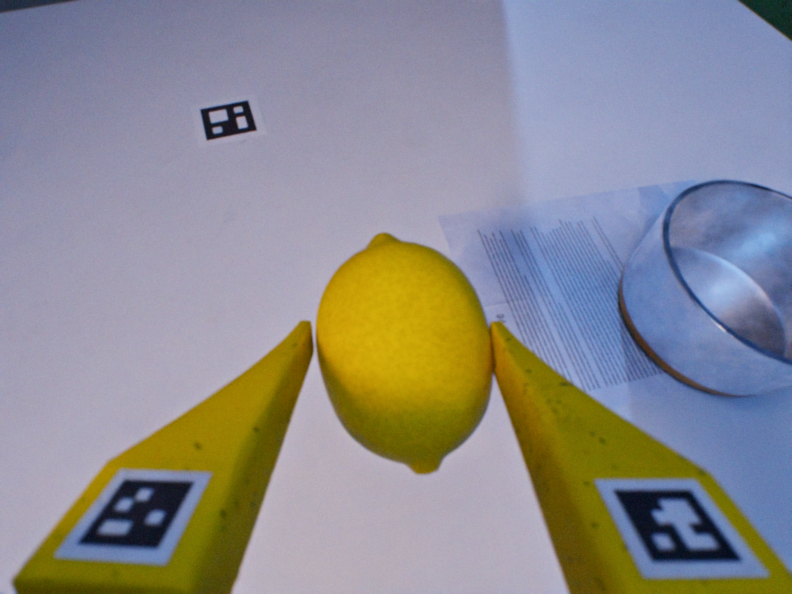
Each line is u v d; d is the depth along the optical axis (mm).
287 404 104
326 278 379
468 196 433
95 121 467
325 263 387
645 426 326
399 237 404
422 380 107
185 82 505
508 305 373
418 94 509
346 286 119
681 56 578
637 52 577
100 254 382
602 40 587
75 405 316
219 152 450
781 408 337
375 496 295
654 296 321
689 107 522
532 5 624
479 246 402
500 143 473
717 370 305
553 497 75
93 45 536
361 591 268
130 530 62
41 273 370
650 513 63
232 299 365
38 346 337
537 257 399
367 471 303
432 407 108
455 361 110
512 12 612
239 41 549
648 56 573
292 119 479
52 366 330
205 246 391
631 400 335
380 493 296
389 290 113
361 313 113
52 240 388
